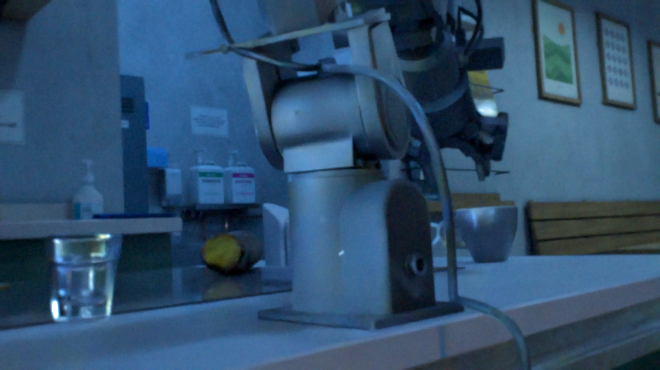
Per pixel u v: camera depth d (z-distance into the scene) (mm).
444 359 358
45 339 363
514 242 2977
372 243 351
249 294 550
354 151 378
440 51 581
